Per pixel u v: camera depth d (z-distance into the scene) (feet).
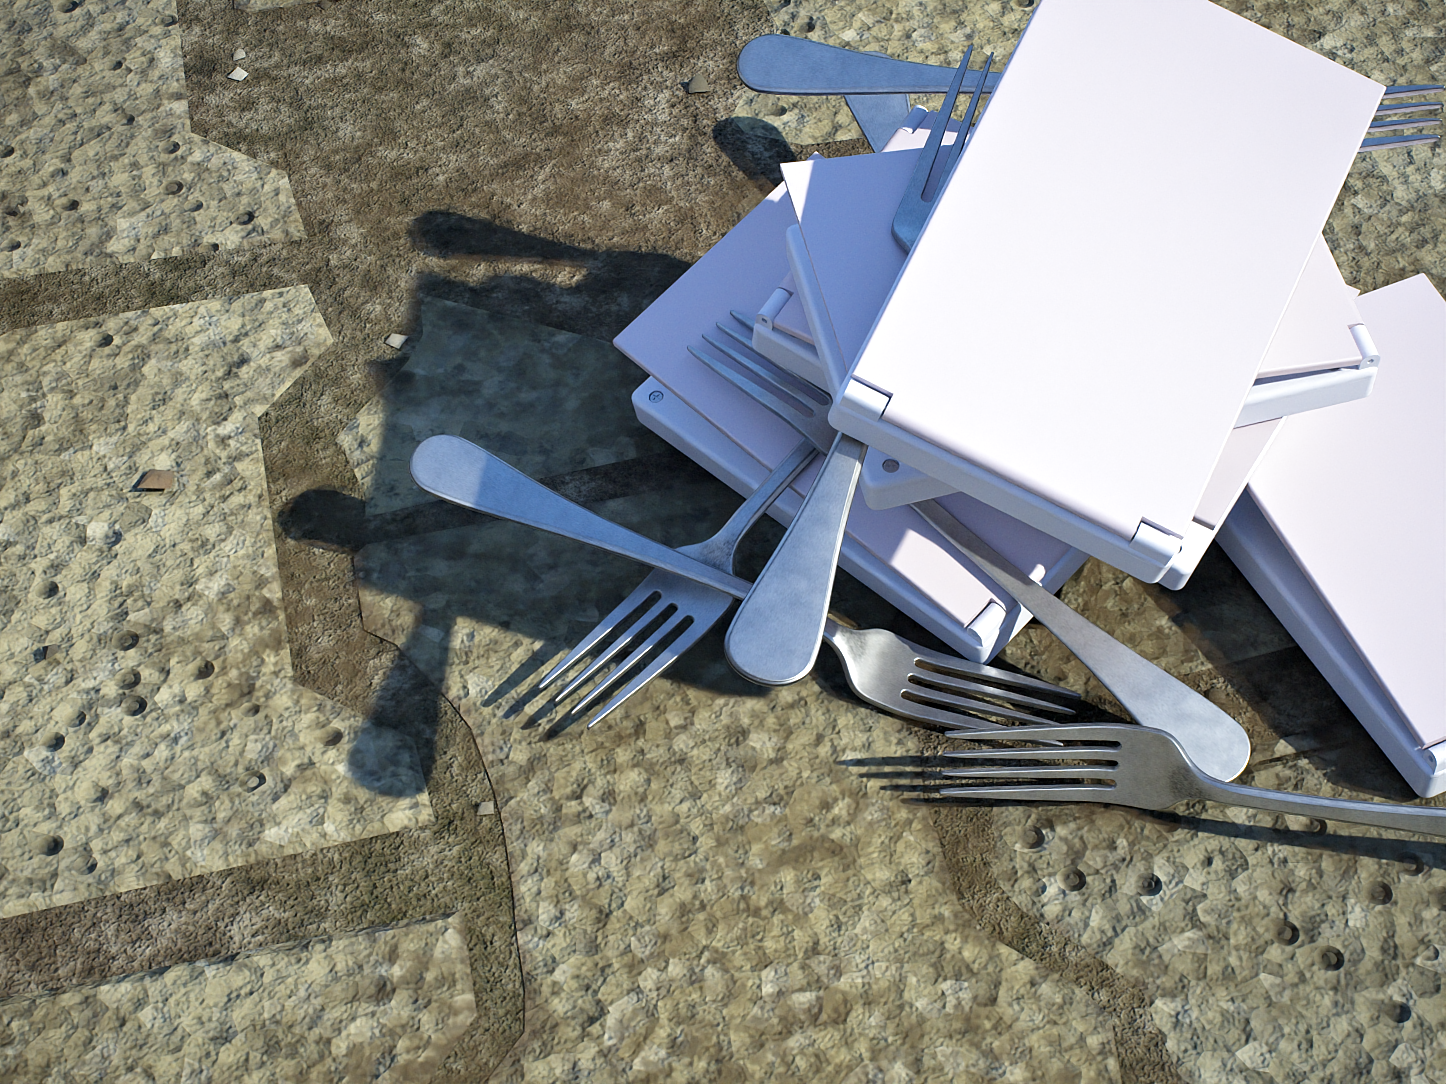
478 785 2.101
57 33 2.735
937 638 2.203
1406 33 2.745
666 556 2.156
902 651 2.172
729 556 2.170
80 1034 1.940
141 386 2.396
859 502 2.184
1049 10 1.968
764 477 2.261
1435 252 2.520
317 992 1.965
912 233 2.033
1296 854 2.055
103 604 2.221
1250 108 1.961
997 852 2.059
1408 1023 1.956
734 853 2.052
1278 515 2.158
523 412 2.376
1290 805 2.012
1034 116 1.941
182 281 2.490
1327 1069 1.931
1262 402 2.030
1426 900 2.028
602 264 2.509
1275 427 2.060
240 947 2.000
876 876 2.038
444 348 2.431
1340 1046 1.943
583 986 1.972
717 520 2.282
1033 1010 1.960
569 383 2.402
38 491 2.308
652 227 2.545
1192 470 1.873
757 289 2.279
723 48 2.730
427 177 2.592
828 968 1.983
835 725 2.135
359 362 2.419
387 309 2.466
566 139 2.632
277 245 2.524
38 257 2.507
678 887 2.031
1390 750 2.093
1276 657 2.191
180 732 2.130
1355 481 2.181
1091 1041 1.943
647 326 2.266
